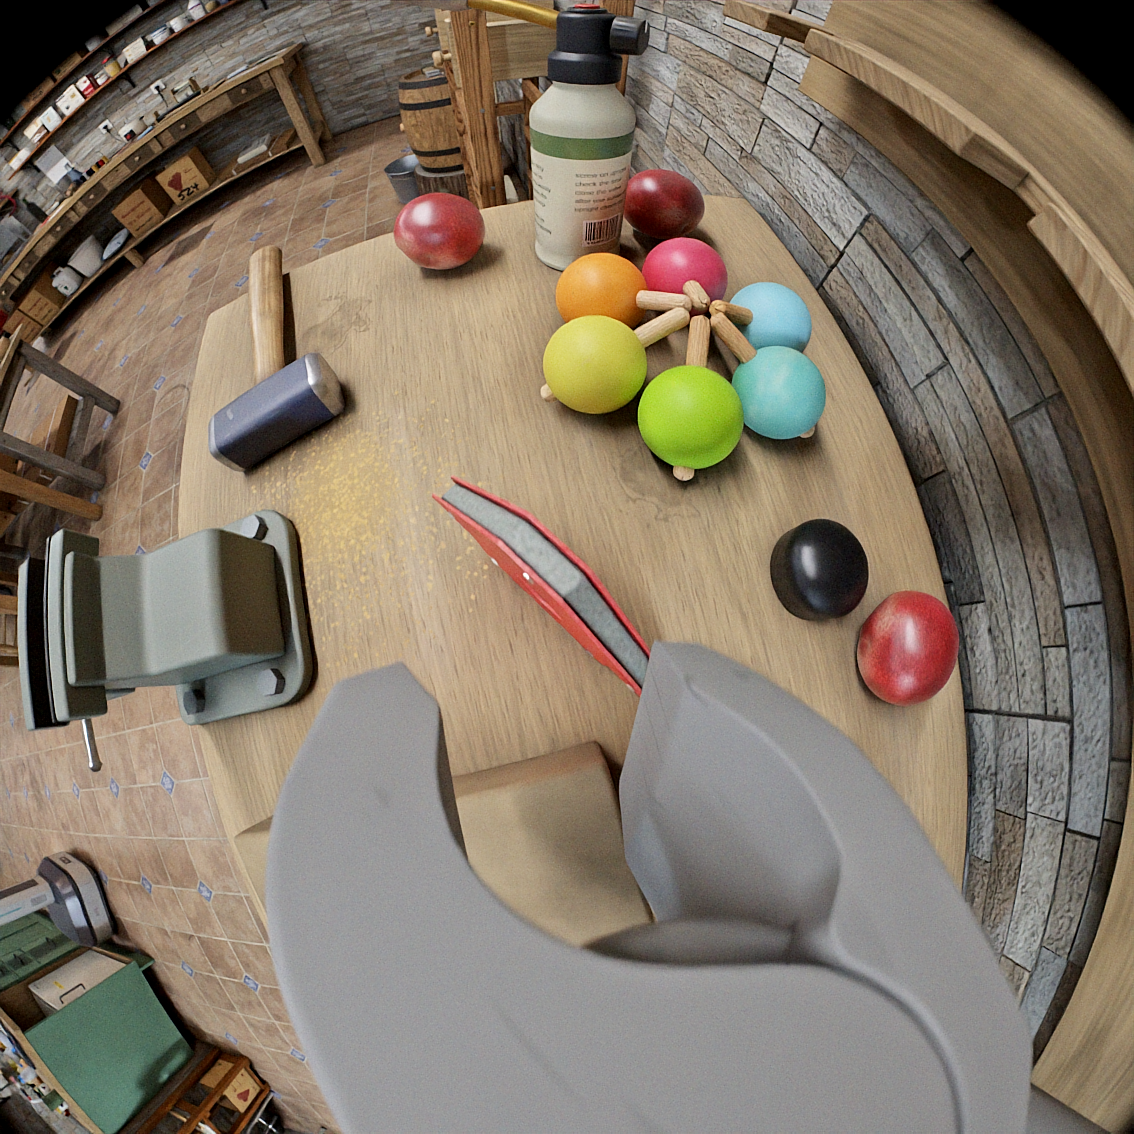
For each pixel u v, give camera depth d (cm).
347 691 7.4
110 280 126.1
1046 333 8.8
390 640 23.3
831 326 25.4
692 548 23.8
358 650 23.2
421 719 6.4
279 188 128.2
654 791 9.5
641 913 17.5
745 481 24.2
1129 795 8.0
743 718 6.7
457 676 23.2
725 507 24.1
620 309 20.5
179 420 115.7
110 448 115.1
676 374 18.9
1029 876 16.3
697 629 23.5
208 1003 97.9
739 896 6.4
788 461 24.4
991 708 21.8
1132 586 8.2
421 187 105.3
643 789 10.4
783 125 17.4
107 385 117.9
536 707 23.1
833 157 16.1
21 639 11.2
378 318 24.9
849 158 14.9
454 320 24.9
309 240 122.9
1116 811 9.8
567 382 20.2
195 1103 60.2
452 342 24.7
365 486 23.9
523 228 25.7
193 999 97.5
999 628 20.6
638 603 23.6
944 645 17.2
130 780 105.4
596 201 18.5
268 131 105.5
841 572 20.0
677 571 23.7
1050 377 11.2
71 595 12.0
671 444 20.2
